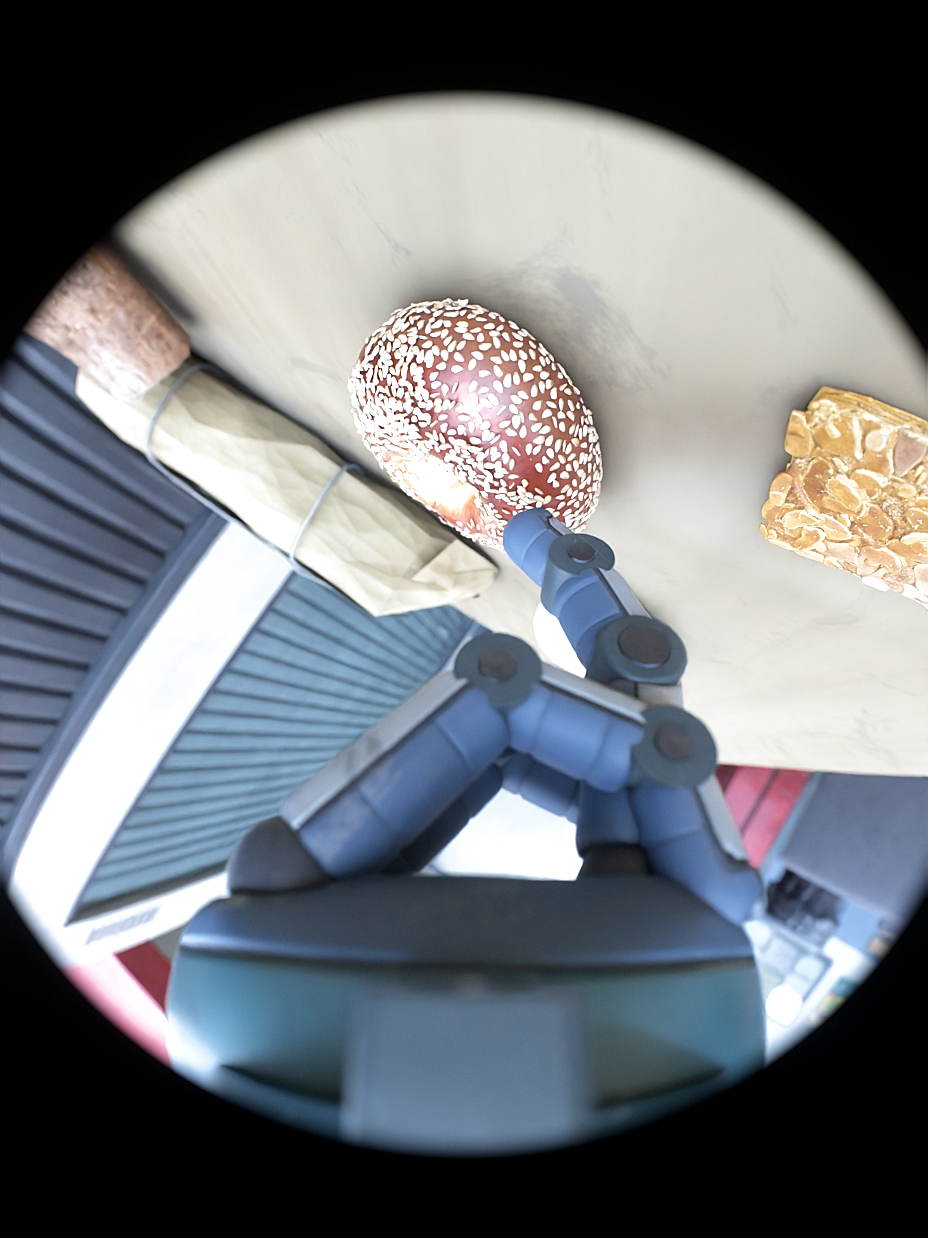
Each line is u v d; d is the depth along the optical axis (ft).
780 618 0.510
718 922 0.165
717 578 0.525
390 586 0.946
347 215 0.351
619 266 0.265
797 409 0.275
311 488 0.938
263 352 0.743
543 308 0.334
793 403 0.274
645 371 0.330
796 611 0.476
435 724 0.221
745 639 0.613
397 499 0.970
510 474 0.393
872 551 0.311
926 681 0.414
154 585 3.139
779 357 0.253
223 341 0.803
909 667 0.418
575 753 0.224
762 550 0.427
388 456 0.508
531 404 0.353
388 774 0.204
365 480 0.975
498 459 0.381
